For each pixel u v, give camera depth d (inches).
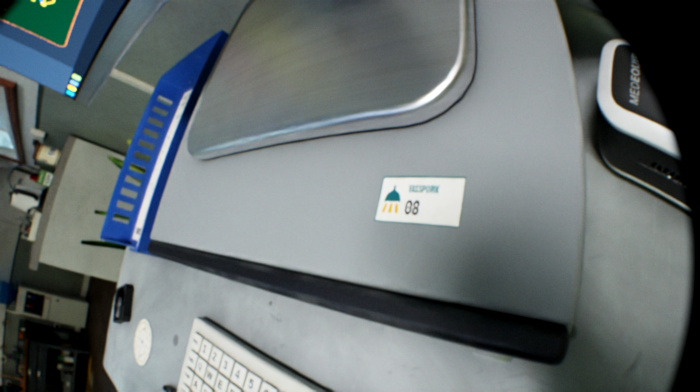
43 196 58.87
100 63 8.39
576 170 3.17
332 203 5.83
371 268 5.01
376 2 5.62
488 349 3.65
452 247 4.22
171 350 15.80
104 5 5.53
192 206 9.41
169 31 19.87
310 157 6.49
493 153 4.03
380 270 4.90
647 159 3.70
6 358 119.49
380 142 5.41
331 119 5.67
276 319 11.36
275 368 10.14
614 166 4.84
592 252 5.44
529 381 5.85
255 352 11.20
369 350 8.78
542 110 3.57
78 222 51.42
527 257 3.50
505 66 4.03
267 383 9.97
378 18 5.46
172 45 21.74
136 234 22.61
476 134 4.25
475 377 6.73
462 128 4.42
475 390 6.64
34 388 109.11
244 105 7.91
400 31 5.00
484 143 4.15
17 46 7.08
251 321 12.19
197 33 19.99
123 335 21.03
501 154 3.95
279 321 11.25
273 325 11.39
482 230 3.97
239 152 8.36
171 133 23.06
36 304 124.98
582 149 3.15
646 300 4.30
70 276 144.63
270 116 6.95
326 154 6.21
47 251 47.80
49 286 136.79
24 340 112.77
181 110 23.11
